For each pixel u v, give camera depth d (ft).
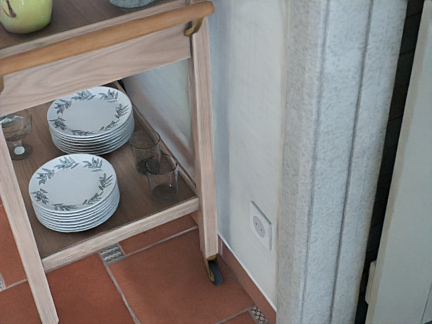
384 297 4.889
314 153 3.864
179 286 5.783
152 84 6.170
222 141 5.089
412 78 3.699
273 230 4.782
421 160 4.083
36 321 5.556
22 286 5.838
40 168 5.246
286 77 3.868
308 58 3.492
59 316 5.586
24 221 4.434
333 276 4.693
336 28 3.346
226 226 5.650
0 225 6.405
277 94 4.037
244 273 5.586
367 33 3.457
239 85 4.479
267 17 3.833
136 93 6.739
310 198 4.091
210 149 4.885
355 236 4.534
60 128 5.659
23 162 5.716
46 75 3.936
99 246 4.988
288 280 4.707
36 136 5.980
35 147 5.863
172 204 5.272
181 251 6.084
